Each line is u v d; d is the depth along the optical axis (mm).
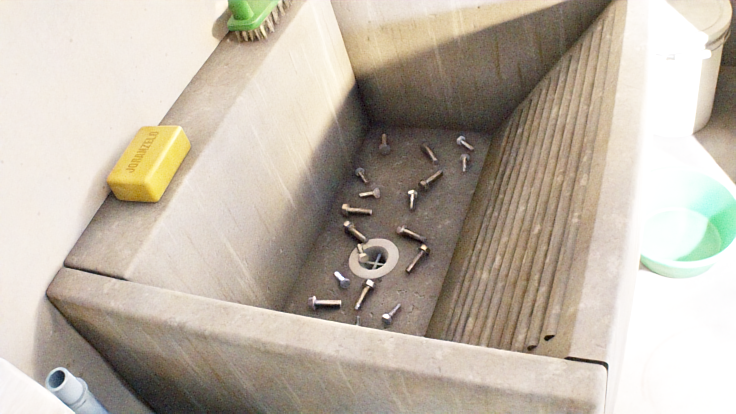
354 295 978
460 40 1007
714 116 1803
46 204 705
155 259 732
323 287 1000
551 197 735
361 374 570
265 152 911
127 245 721
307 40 978
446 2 964
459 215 1029
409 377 548
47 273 714
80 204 752
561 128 805
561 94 873
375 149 1166
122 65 788
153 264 730
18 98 653
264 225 928
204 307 640
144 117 835
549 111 888
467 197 1048
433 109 1132
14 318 674
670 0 1642
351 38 1074
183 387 768
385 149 1141
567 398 499
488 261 809
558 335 557
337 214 1088
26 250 684
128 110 807
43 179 697
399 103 1147
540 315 602
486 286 786
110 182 749
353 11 1031
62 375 623
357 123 1157
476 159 1096
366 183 1113
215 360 662
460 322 789
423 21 1003
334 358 573
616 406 1351
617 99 693
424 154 1131
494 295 747
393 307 949
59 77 700
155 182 744
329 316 964
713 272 1492
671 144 1775
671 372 1365
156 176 745
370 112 1186
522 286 676
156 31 834
